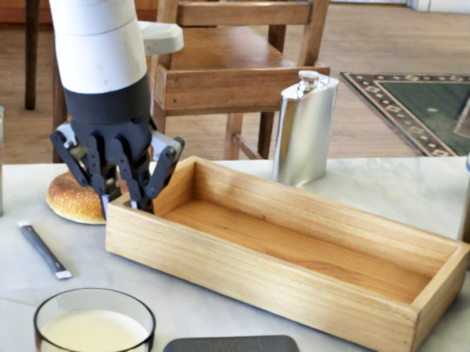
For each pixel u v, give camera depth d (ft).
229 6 7.019
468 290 3.169
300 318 2.879
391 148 10.572
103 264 3.105
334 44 13.820
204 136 10.377
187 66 7.593
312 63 7.472
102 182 3.085
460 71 13.294
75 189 3.334
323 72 7.278
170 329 2.815
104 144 3.008
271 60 7.921
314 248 3.256
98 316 2.162
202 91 6.998
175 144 2.939
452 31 15.105
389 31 14.719
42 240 3.162
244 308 2.953
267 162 3.936
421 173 3.984
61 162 8.857
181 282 3.054
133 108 2.874
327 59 13.164
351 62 13.151
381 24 15.029
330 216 3.263
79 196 3.305
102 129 2.981
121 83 2.819
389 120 11.309
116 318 2.161
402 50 13.896
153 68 7.091
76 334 2.094
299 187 3.755
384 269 3.173
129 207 3.089
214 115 10.942
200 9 6.954
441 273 2.896
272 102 7.232
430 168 4.039
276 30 8.941
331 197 3.702
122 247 3.124
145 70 2.896
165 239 3.029
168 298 2.963
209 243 2.952
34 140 9.878
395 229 3.162
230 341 2.272
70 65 2.798
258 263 2.888
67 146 3.072
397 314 2.715
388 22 15.177
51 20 13.051
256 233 3.312
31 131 10.075
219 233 3.288
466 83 12.796
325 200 3.270
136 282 3.028
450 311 3.042
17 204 3.412
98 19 2.717
